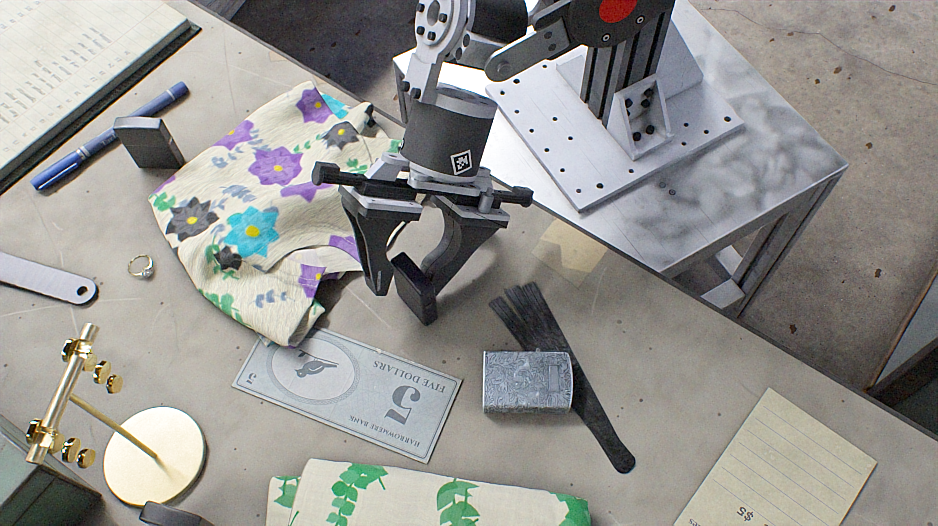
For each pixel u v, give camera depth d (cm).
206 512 55.1
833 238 148.7
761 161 100.1
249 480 56.1
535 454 56.6
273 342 60.6
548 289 62.6
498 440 57.1
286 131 69.2
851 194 153.1
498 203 59.3
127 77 72.6
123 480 55.7
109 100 71.6
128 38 73.4
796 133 102.0
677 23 110.9
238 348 60.7
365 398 58.6
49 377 59.9
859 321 140.9
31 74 71.6
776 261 120.8
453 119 52.3
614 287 62.6
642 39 89.1
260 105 71.5
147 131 63.7
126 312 62.3
